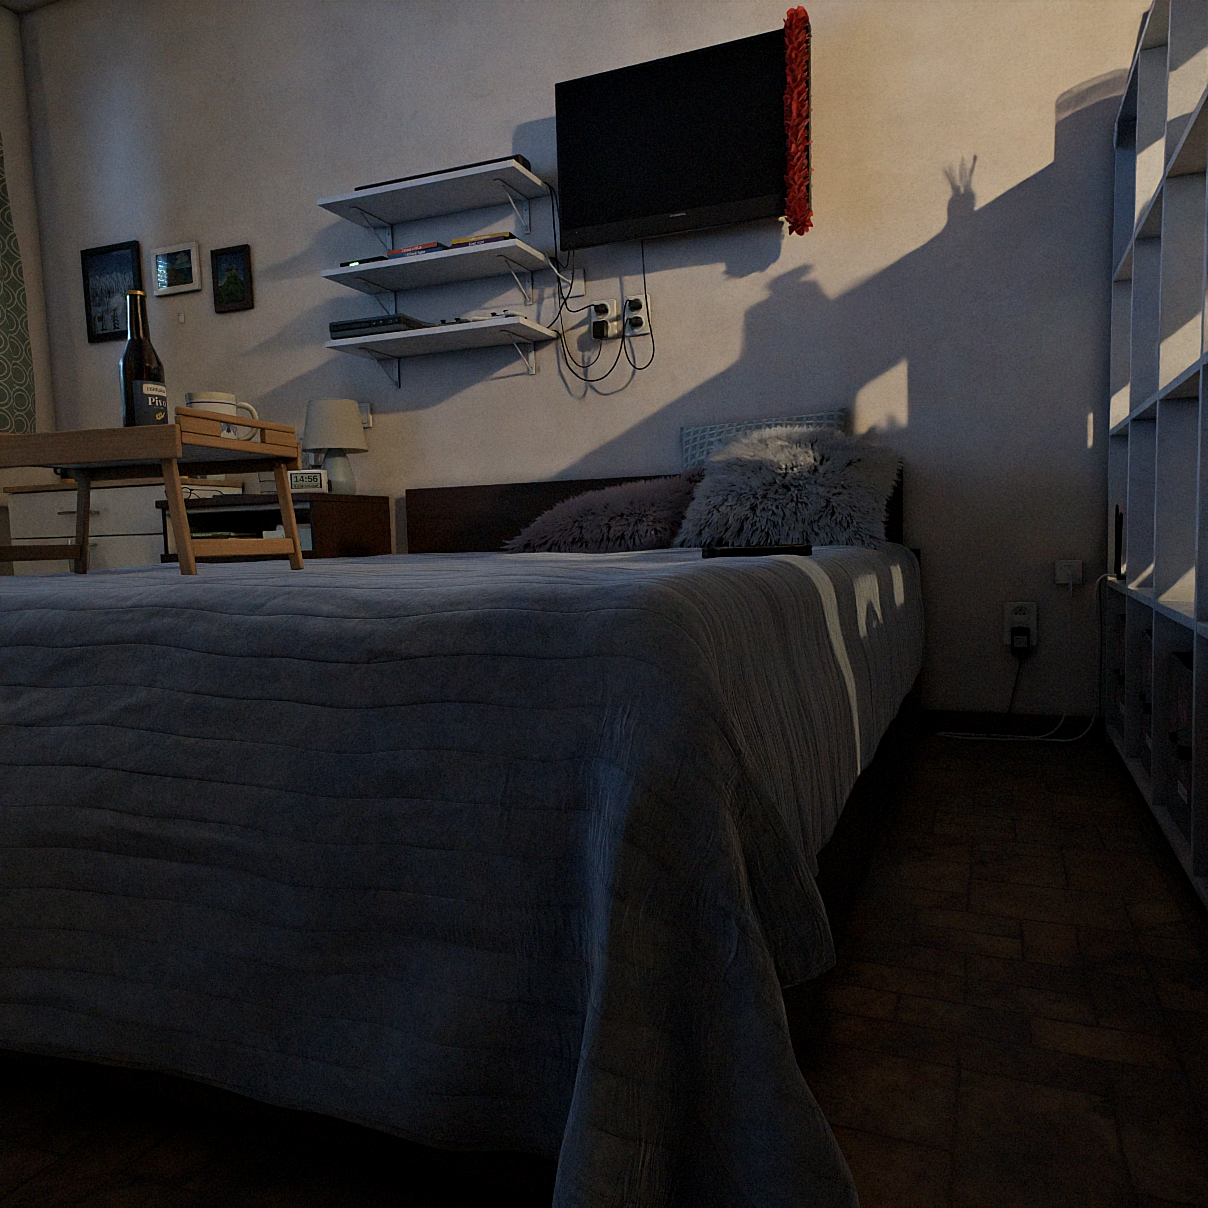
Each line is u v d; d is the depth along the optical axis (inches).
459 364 119.64
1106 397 92.28
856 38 98.42
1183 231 63.17
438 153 118.29
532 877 27.91
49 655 36.06
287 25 125.32
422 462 122.97
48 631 36.38
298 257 127.81
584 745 27.50
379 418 124.98
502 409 117.81
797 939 27.35
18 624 37.20
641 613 27.57
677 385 108.80
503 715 28.62
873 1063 38.80
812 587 44.86
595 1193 24.91
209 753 32.79
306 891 31.09
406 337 111.13
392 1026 30.08
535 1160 29.14
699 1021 26.16
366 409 125.21
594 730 27.41
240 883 32.08
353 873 30.39
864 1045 40.14
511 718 28.50
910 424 99.36
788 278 102.98
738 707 30.14
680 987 26.49
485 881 28.52
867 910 54.14
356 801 30.33
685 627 27.38
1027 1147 33.50
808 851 34.06
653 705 26.67
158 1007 33.24
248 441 60.67
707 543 83.53
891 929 51.53
